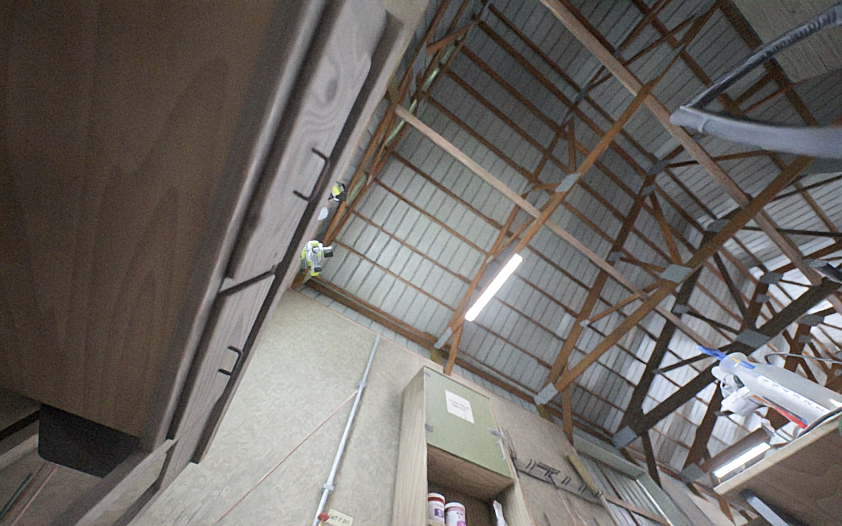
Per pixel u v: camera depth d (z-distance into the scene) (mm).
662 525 2915
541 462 2273
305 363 1705
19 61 268
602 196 4015
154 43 265
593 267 3992
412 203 3169
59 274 365
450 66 3360
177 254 355
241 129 280
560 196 2454
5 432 594
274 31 248
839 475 717
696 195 4323
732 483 733
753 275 4863
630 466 3391
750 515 4542
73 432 557
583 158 3914
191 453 748
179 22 259
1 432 590
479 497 1538
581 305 3944
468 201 3449
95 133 296
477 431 1657
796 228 4311
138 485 841
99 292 377
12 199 324
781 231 3543
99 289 375
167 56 270
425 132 2311
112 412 474
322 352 1884
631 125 3889
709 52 3213
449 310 3418
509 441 2270
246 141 285
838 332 5449
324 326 2159
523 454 2224
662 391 4409
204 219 337
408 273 3259
